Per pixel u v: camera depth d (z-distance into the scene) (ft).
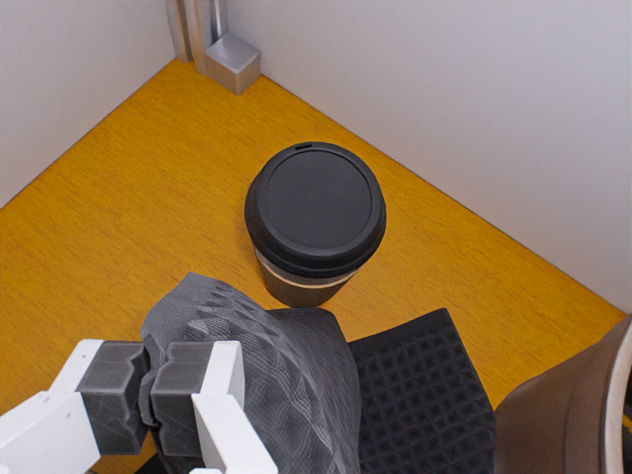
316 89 1.191
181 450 0.340
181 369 0.333
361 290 1.077
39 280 1.012
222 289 0.498
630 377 0.967
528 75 0.821
